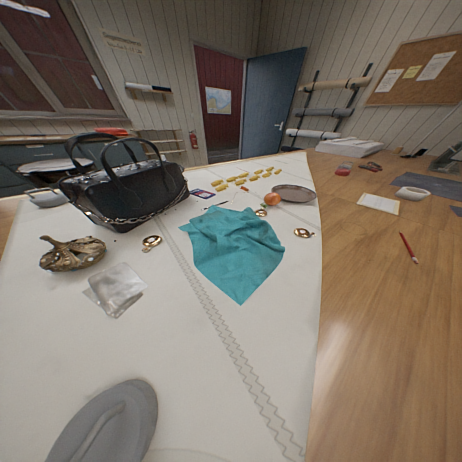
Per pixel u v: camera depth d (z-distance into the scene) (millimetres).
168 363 209
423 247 427
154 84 1915
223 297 288
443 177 1014
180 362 210
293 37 1998
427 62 1444
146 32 1609
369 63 1676
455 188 841
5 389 184
